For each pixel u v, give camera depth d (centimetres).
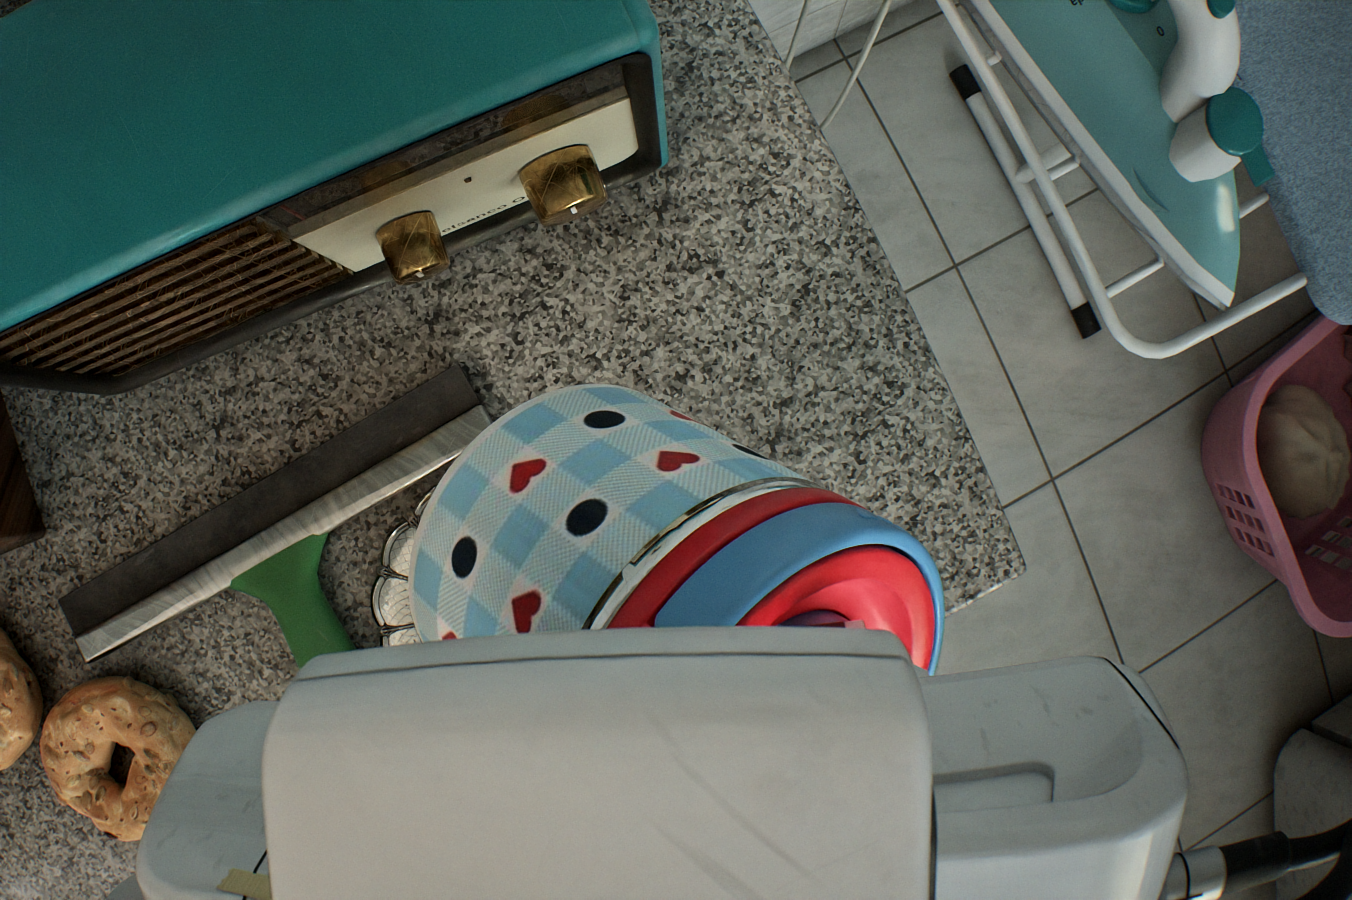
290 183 36.6
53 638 56.5
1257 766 117.2
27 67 38.9
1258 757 117.4
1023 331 131.4
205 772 20.9
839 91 139.0
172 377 56.7
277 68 37.0
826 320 51.3
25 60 39.0
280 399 55.6
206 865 17.7
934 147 136.0
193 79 37.5
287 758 10.1
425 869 9.6
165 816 19.4
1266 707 118.2
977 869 14.2
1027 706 19.0
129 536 56.2
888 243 135.8
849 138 138.1
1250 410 101.0
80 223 37.7
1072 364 129.7
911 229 135.5
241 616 54.7
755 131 52.8
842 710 9.1
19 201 38.3
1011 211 133.2
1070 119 49.9
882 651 9.8
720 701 9.4
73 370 50.4
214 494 55.6
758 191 52.5
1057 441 129.0
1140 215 49.2
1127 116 46.0
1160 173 46.0
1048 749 17.4
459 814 9.5
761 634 10.3
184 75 37.6
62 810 55.3
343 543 54.2
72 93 38.4
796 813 9.0
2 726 53.5
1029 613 127.2
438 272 48.4
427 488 53.8
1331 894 11.0
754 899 8.9
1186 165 44.0
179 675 55.0
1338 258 46.3
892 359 50.5
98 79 38.2
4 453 56.3
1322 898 11.0
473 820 9.5
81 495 57.0
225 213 36.9
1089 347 129.4
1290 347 100.7
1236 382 124.7
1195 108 42.2
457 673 10.3
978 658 127.8
